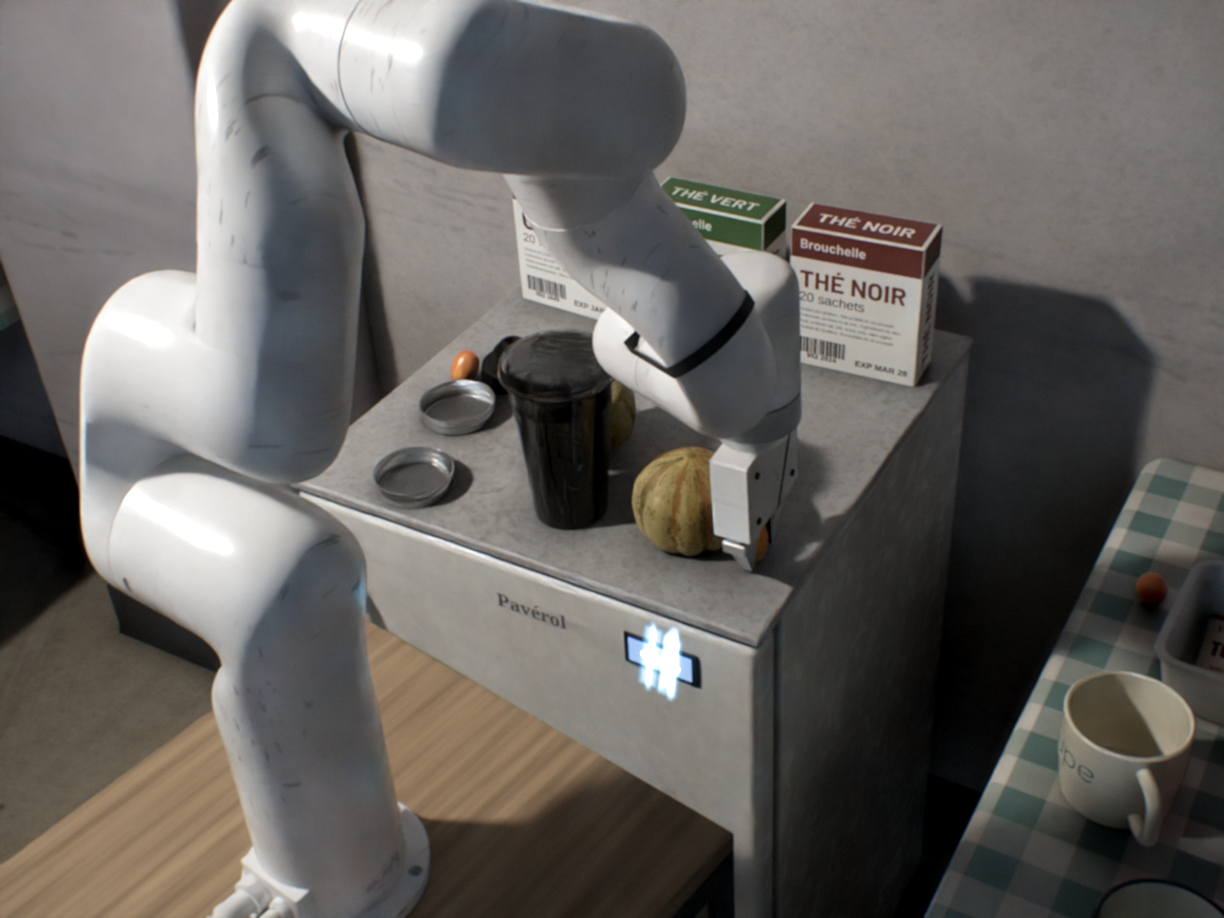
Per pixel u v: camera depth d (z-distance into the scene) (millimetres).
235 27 766
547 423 1224
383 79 730
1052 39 1402
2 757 2280
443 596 1369
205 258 771
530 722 1125
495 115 730
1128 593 1349
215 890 1018
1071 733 1117
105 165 1854
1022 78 1436
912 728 1752
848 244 1398
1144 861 1117
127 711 2342
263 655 827
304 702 865
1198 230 1431
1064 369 1583
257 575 811
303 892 958
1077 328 1550
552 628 1313
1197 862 1114
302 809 915
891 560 1475
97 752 2276
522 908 992
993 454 1688
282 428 791
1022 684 1853
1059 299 1542
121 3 1684
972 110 1479
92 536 872
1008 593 1786
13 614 2541
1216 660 1249
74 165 1885
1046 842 1134
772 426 1130
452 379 1489
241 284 761
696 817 1045
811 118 1573
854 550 1354
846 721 1484
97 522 867
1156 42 1358
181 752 1121
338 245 769
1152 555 1389
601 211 912
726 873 1046
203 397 790
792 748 1345
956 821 2044
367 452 1414
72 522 2736
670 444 1399
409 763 1099
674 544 1252
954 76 1469
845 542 1323
